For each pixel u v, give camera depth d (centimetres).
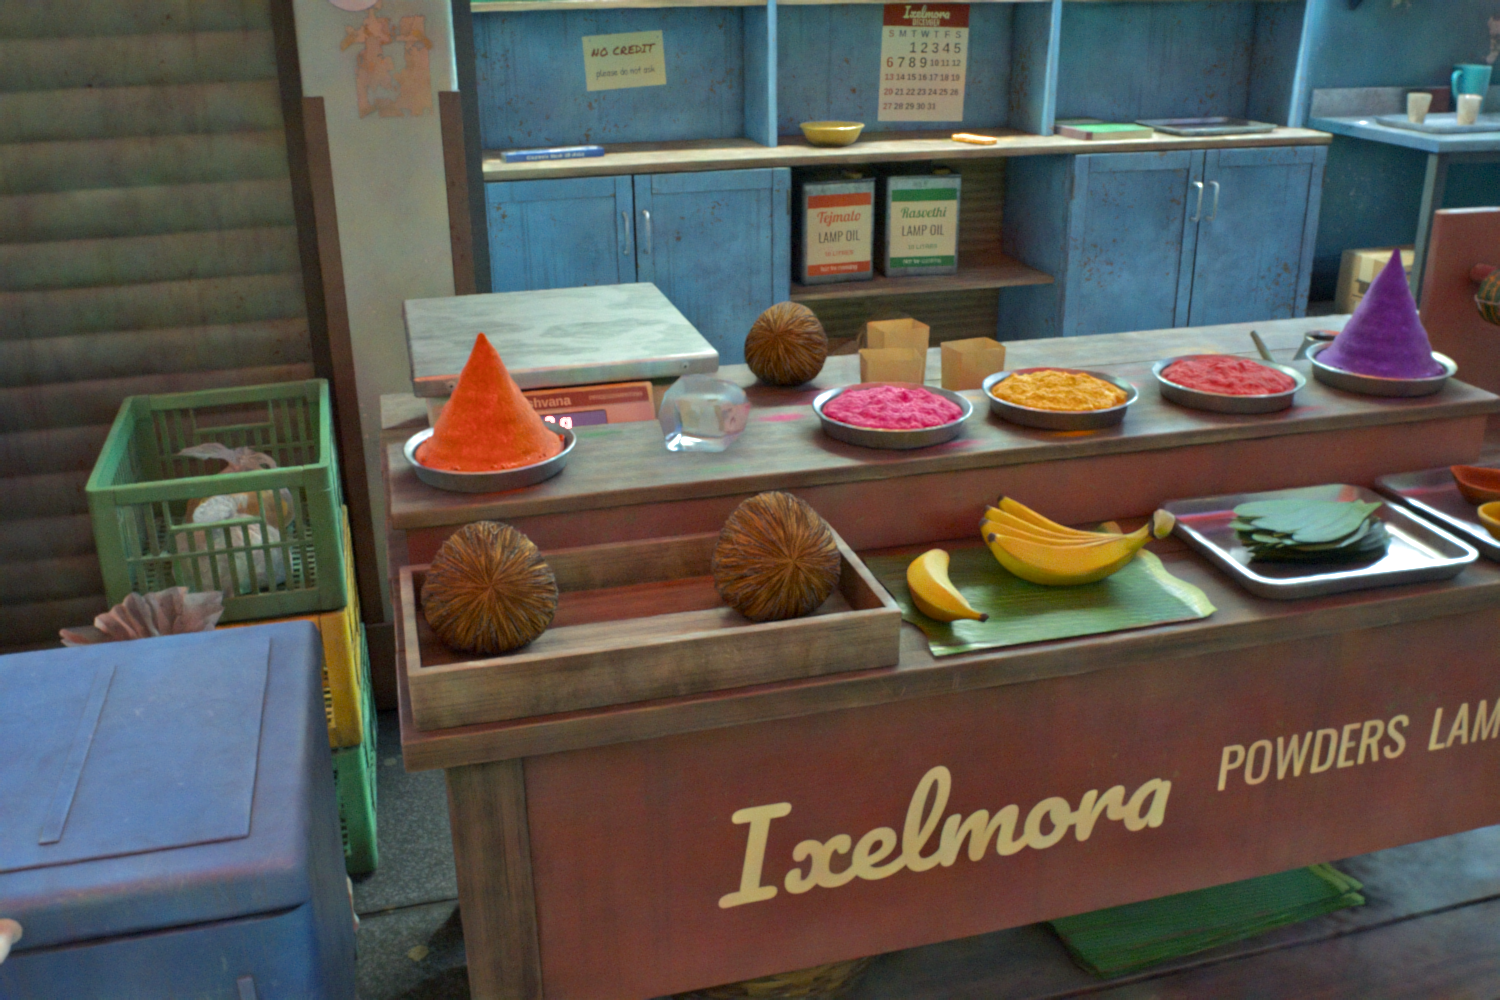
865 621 100.1
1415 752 125.3
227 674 125.7
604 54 336.4
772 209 323.5
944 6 354.3
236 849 101.2
